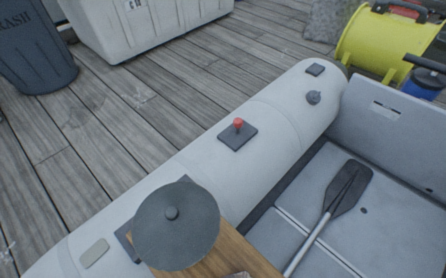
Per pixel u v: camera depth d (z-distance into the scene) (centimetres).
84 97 141.7
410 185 99.0
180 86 147.2
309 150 111.8
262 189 76.5
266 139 77.1
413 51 112.9
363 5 125.5
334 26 168.3
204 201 42.8
